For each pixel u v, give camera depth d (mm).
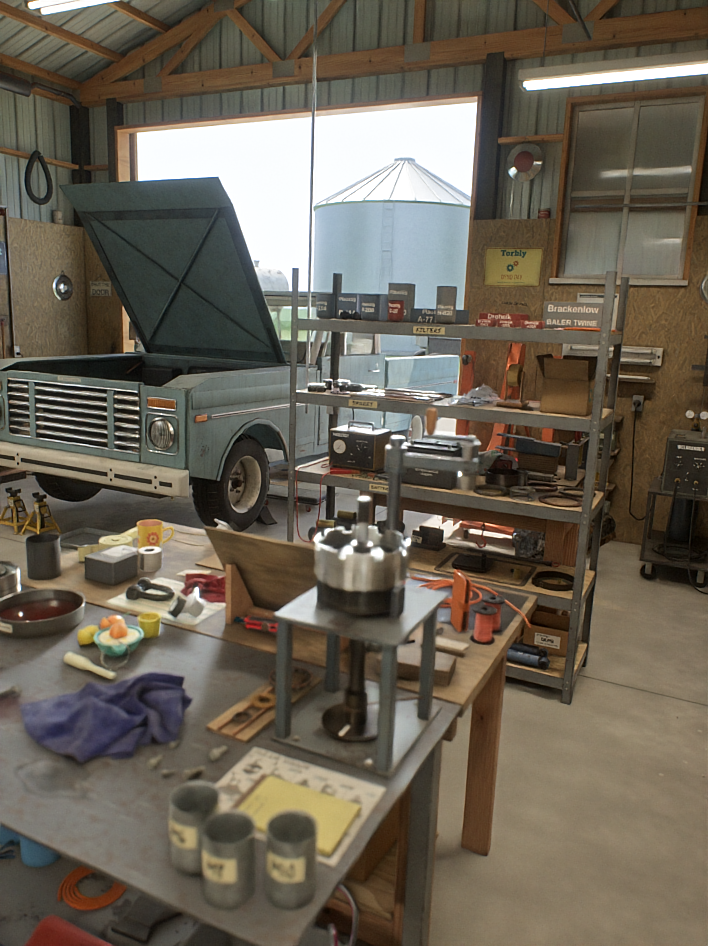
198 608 2043
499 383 6050
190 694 1664
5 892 1984
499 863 2376
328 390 3831
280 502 6648
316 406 6025
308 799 1309
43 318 7409
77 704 1596
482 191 5880
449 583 2375
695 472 4724
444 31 5892
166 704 1535
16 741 1464
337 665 1672
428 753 1476
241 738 1486
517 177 5727
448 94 5829
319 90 6445
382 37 6120
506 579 3491
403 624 1417
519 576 3496
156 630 1936
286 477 7606
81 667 1749
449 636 2010
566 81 4168
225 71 6722
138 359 6625
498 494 3399
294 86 6542
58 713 1554
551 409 3245
